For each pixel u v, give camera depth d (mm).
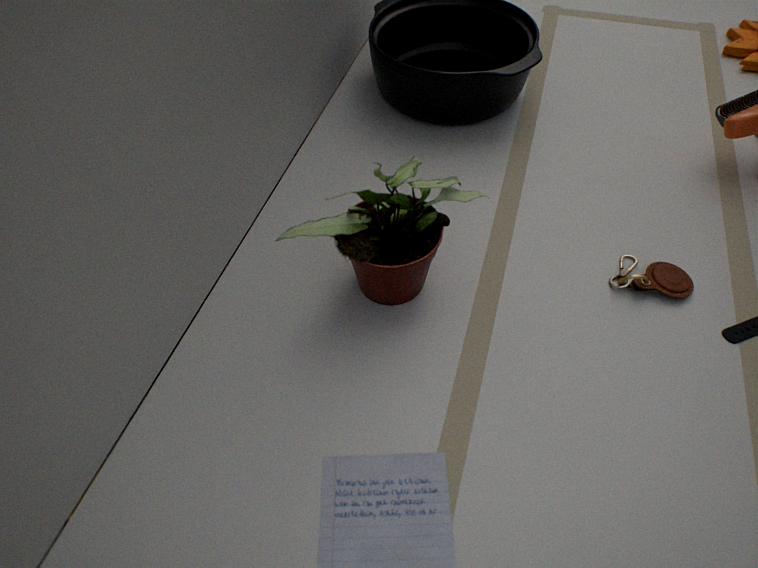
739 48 770
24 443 343
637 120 691
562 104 717
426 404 451
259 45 522
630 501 399
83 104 332
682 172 627
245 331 500
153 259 432
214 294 528
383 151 662
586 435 431
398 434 435
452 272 540
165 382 468
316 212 597
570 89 738
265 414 448
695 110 702
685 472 411
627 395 452
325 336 495
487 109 667
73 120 327
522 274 536
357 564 375
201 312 514
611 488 405
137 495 408
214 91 465
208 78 453
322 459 423
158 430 441
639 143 662
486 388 459
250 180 563
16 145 294
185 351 487
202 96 450
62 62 311
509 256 552
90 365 387
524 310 509
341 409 449
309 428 439
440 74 619
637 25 845
